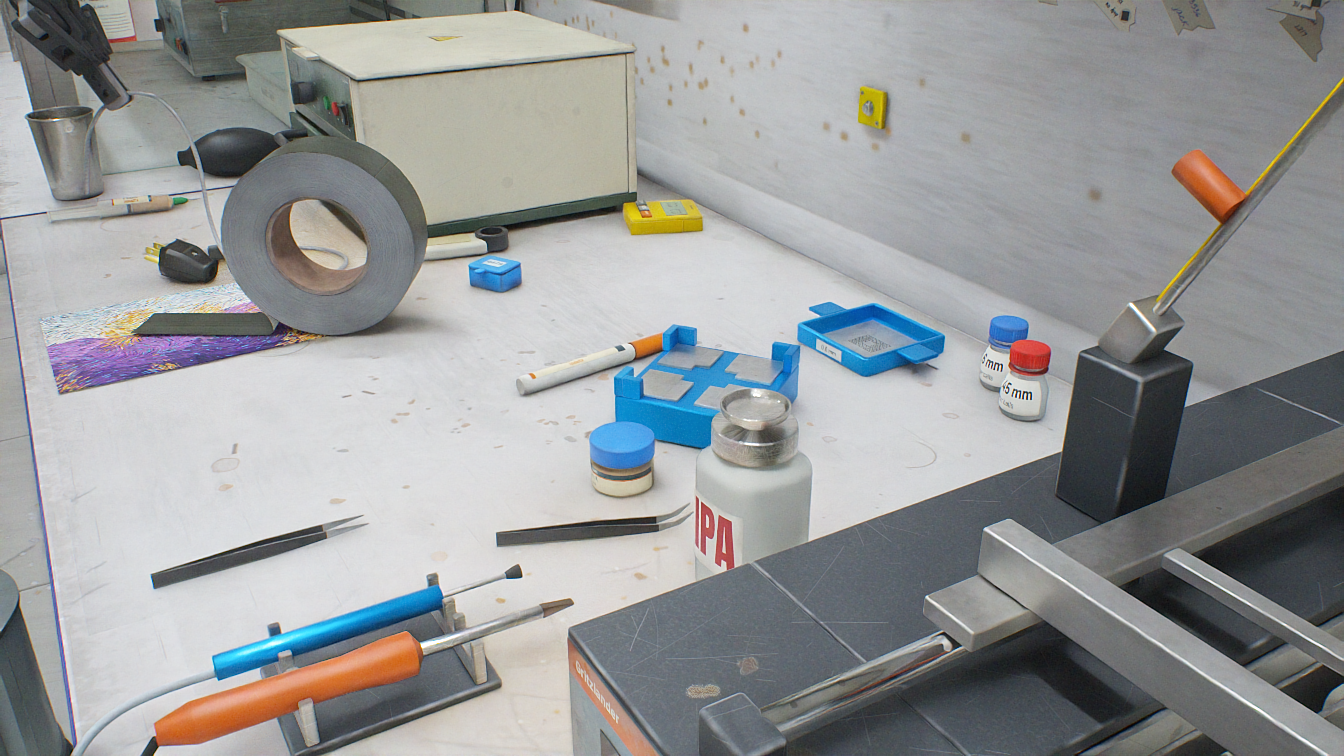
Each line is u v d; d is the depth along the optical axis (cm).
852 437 76.9
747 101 113.5
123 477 72.5
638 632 37.7
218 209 124.7
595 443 69.3
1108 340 41.9
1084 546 37.6
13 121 164.0
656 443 76.2
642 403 75.6
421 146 108.3
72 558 64.4
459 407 81.2
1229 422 50.9
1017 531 35.2
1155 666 30.5
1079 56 77.3
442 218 112.2
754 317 96.1
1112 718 33.9
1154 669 30.6
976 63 85.7
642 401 75.5
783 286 102.6
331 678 50.3
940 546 42.1
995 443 76.0
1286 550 41.8
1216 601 39.1
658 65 127.3
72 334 93.0
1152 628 30.9
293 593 61.3
